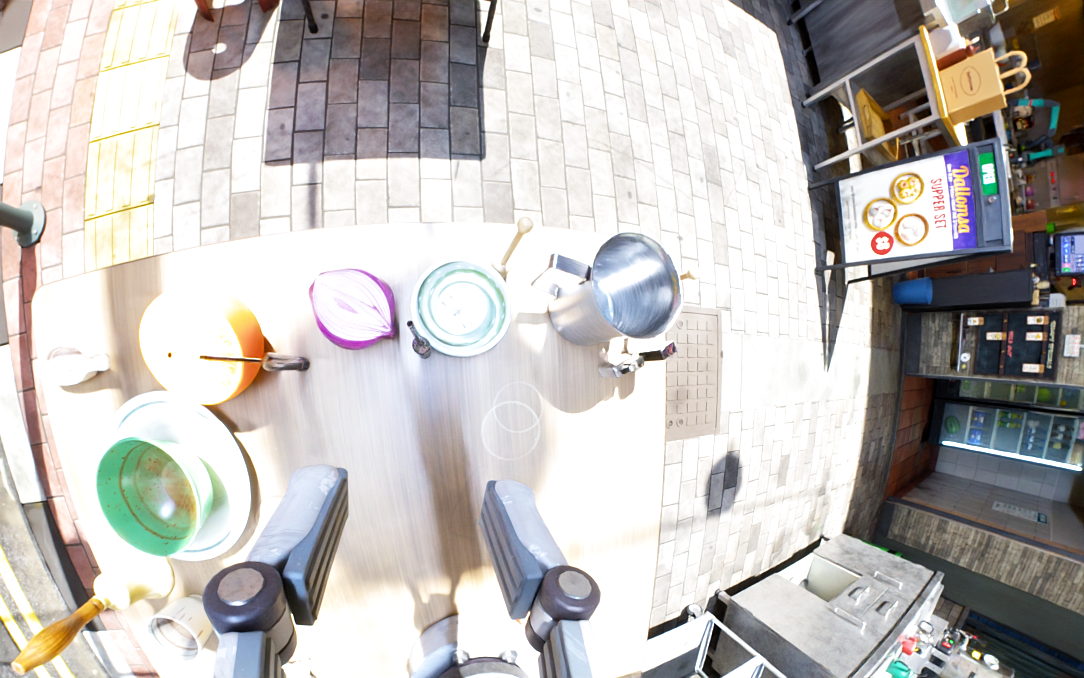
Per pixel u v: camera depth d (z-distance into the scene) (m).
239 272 0.230
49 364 0.165
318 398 0.277
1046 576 1.109
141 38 0.415
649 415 0.393
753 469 1.580
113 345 0.197
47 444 0.594
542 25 0.825
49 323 0.164
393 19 0.684
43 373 0.160
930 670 1.041
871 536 2.554
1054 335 1.030
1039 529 1.365
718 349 1.343
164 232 0.640
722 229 1.238
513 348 0.326
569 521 0.387
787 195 1.338
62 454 0.189
